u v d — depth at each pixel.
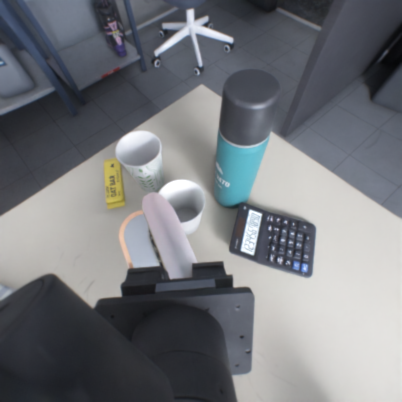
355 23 1.060
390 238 0.433
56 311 0.059
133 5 2.254
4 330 0.053
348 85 1.675
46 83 1.464
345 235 0.438
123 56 1.705
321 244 0.433
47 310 0.057
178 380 0.106
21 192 1.382
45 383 0.050
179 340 0.126
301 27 2.000
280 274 0.412
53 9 1.641
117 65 1.667
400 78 1.439
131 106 1.664
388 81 1.477
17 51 1.593
